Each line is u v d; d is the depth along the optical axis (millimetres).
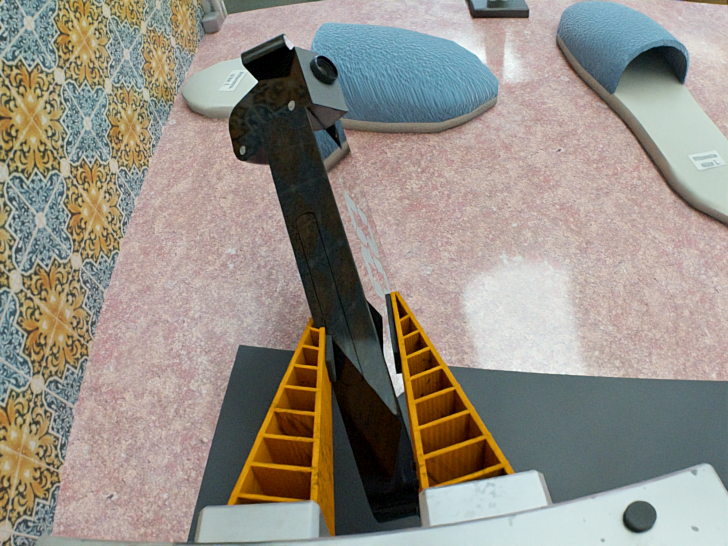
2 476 221
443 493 101
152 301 335
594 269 306
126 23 365
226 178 392
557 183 348
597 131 374
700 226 313
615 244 314
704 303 281
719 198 307
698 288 288
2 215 240
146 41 401
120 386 302
